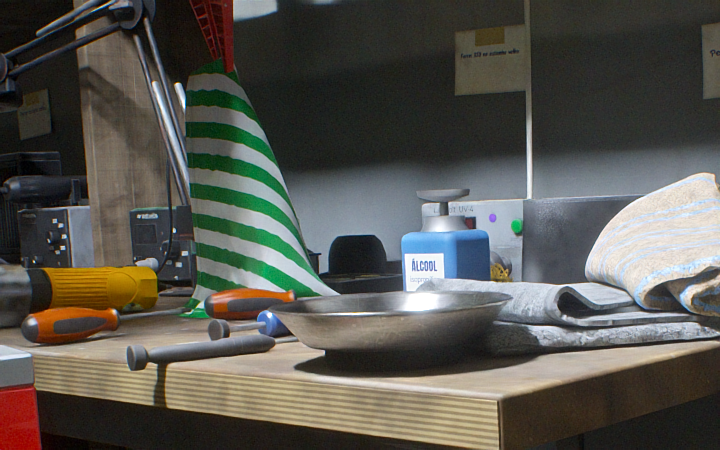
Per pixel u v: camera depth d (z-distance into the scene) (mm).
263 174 1065
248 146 1070
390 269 1396
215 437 777
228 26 1062
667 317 729
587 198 965
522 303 731
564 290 712
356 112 1596
